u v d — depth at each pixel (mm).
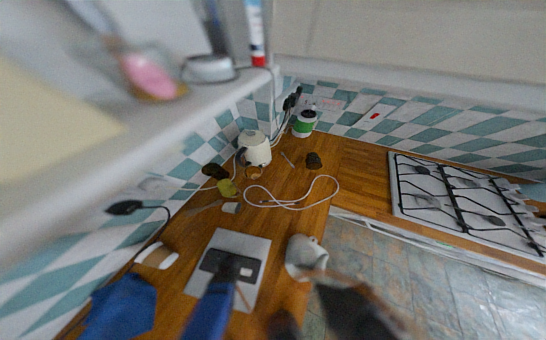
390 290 919
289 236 407
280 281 340
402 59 200
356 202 483
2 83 71
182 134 149
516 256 390
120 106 158
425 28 166
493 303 894
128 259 359
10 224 77
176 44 229
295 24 204
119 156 110
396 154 637
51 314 255
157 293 320
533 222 431
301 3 182
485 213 459
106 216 258
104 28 105
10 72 71
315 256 319
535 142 432
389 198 497
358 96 489
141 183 277
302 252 322
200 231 408
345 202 482
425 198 454
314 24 197
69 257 236
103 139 118
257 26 213
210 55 208
